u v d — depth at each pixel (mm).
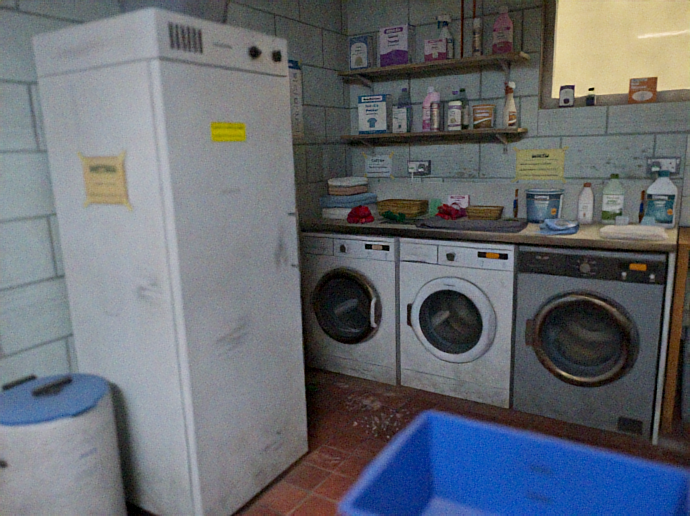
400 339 2969
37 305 1903
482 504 1208
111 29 1574
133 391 1864
